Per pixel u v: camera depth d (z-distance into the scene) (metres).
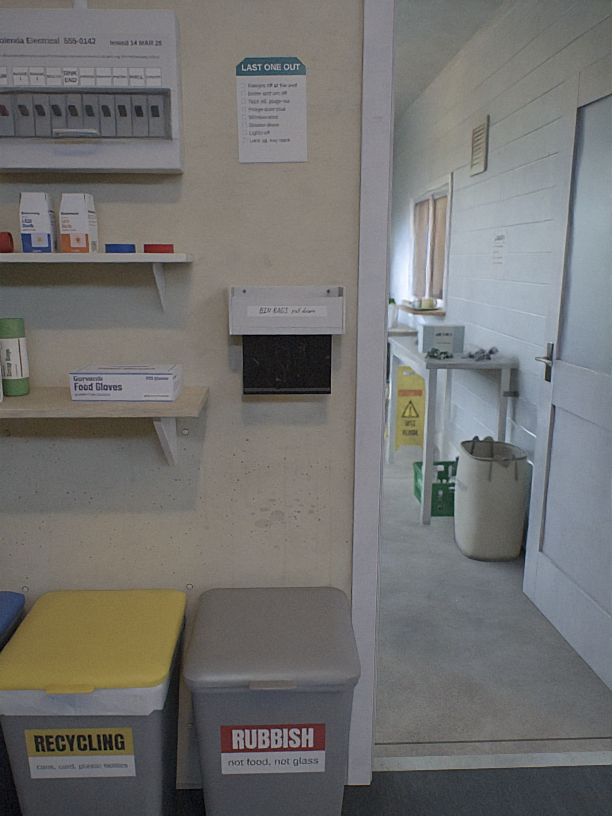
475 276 4.050
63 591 1.575
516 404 3.373
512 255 3.416
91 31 1.291
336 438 1.571
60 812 1.350
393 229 6.850
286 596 1.546
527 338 3.220
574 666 2.292
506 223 3.500
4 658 1.308
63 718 1.286
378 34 1.367
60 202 1.431
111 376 1.346
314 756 1.332
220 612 1.476
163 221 1.448
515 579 2.918
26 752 1.305
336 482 1.595
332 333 1.419
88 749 1.308
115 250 1.350
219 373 1.526
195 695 1.289
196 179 1.431
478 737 1.950
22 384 1.406
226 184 1.435
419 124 5.583
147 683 1.259
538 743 1.925
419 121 5.582
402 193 6.353
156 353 1.511
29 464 1.558
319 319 1.411
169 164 1.351
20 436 1.542
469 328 4.185
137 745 1.310
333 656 1.314
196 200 1.440
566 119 2.353
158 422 1.354
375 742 1.930
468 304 4.202
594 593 2.263
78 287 1.472
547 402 2.544
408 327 5.833
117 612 1.474
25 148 1.334
